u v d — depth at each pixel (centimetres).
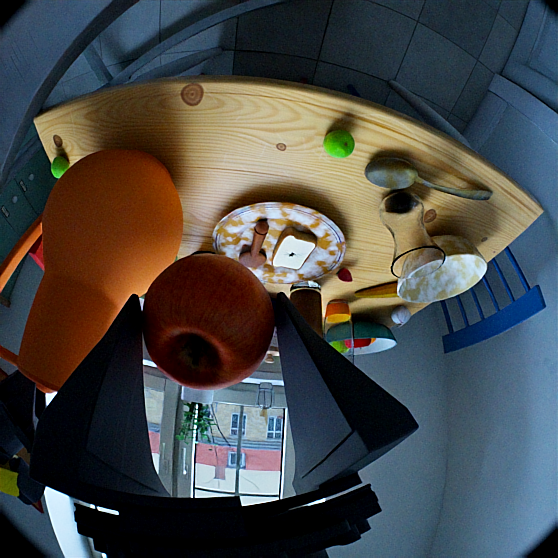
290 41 52.7
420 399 70.2
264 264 37.5
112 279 14.8
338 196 25.3
